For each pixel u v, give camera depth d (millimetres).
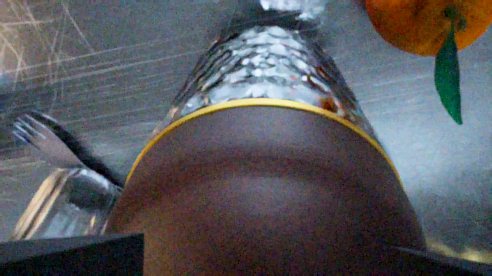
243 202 134
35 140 352
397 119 329
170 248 141
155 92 329
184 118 171
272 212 133
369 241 138
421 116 326
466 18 228
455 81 222
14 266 55
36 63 323
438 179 353
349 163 142
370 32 297
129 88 329
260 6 293
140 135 349
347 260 137
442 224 376
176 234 139
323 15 294
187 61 316
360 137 165
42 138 349
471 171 347
